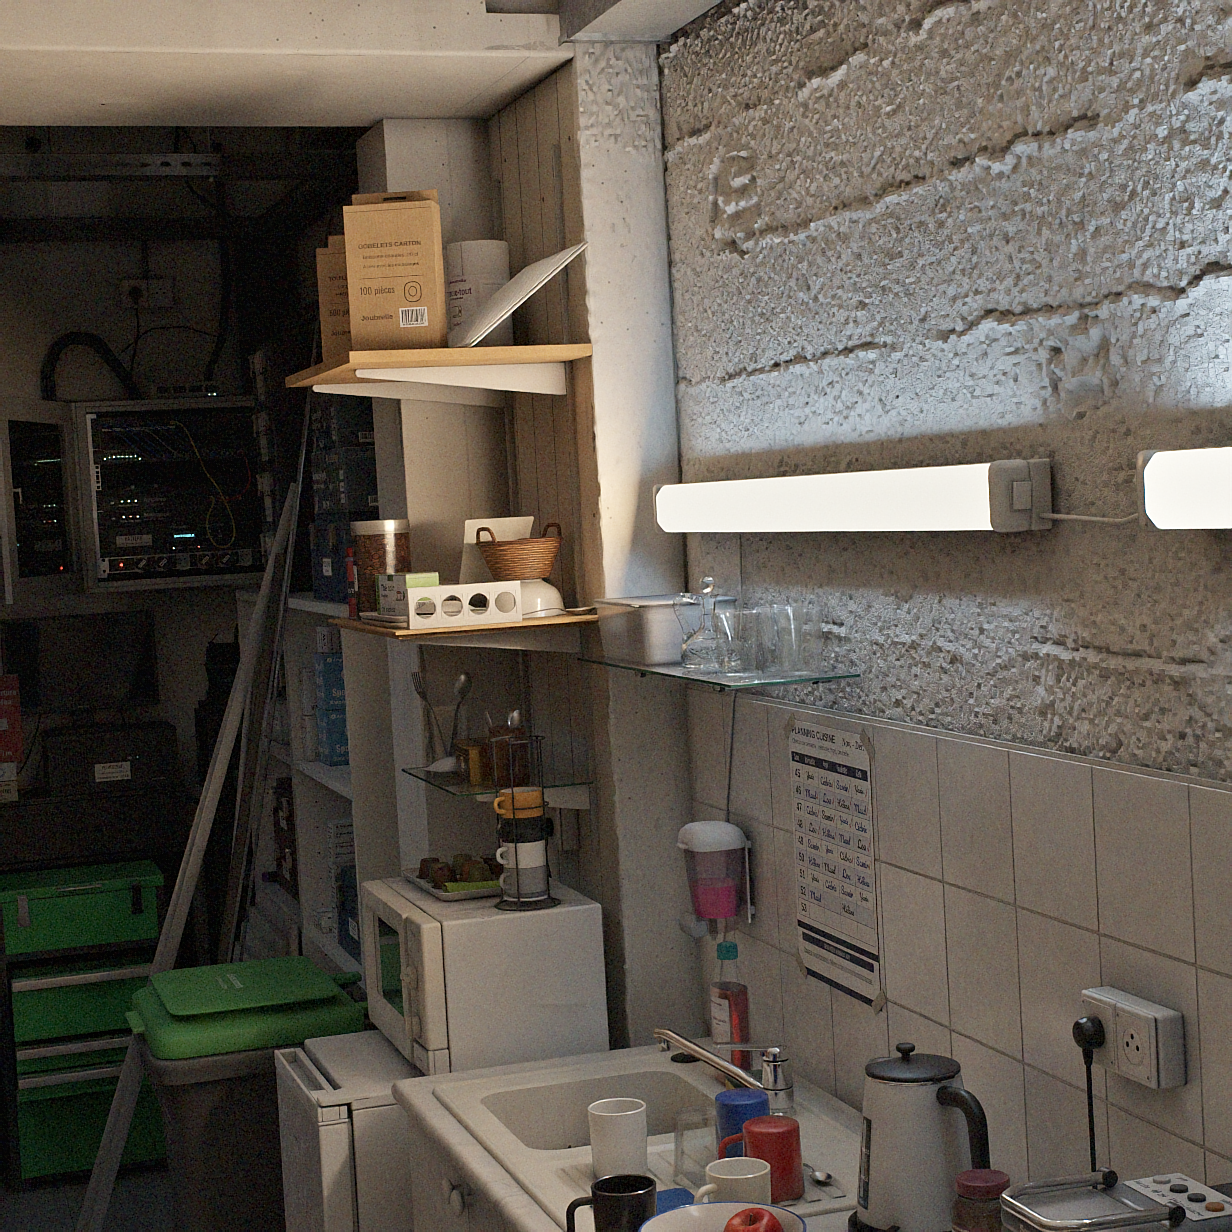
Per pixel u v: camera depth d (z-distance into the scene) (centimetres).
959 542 287.0
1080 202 253.4
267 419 566.9
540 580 394.0
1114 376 249.0
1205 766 236.9
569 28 366.9
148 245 665.9
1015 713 276.5
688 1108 352.7
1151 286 240.5
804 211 327.7
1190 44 229.8
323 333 387.3
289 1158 401.0
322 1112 368.0
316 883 546.2
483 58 375.9
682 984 390.2
